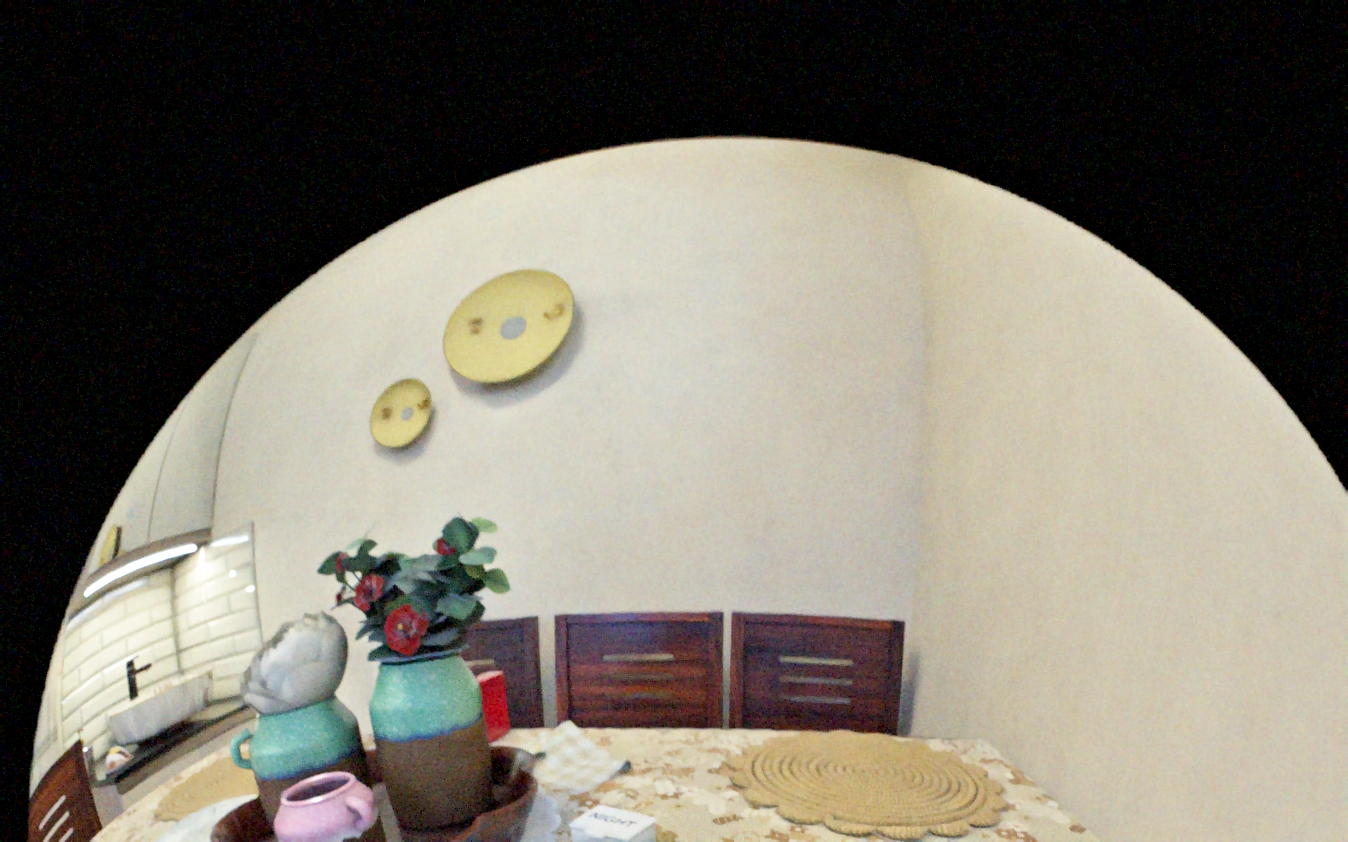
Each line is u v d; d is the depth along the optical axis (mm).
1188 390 282
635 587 1317
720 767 705
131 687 1042
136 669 1014
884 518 1216
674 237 841
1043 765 713
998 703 856
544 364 1030
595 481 1188
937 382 957
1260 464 232
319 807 376
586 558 1281
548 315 927
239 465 1041
